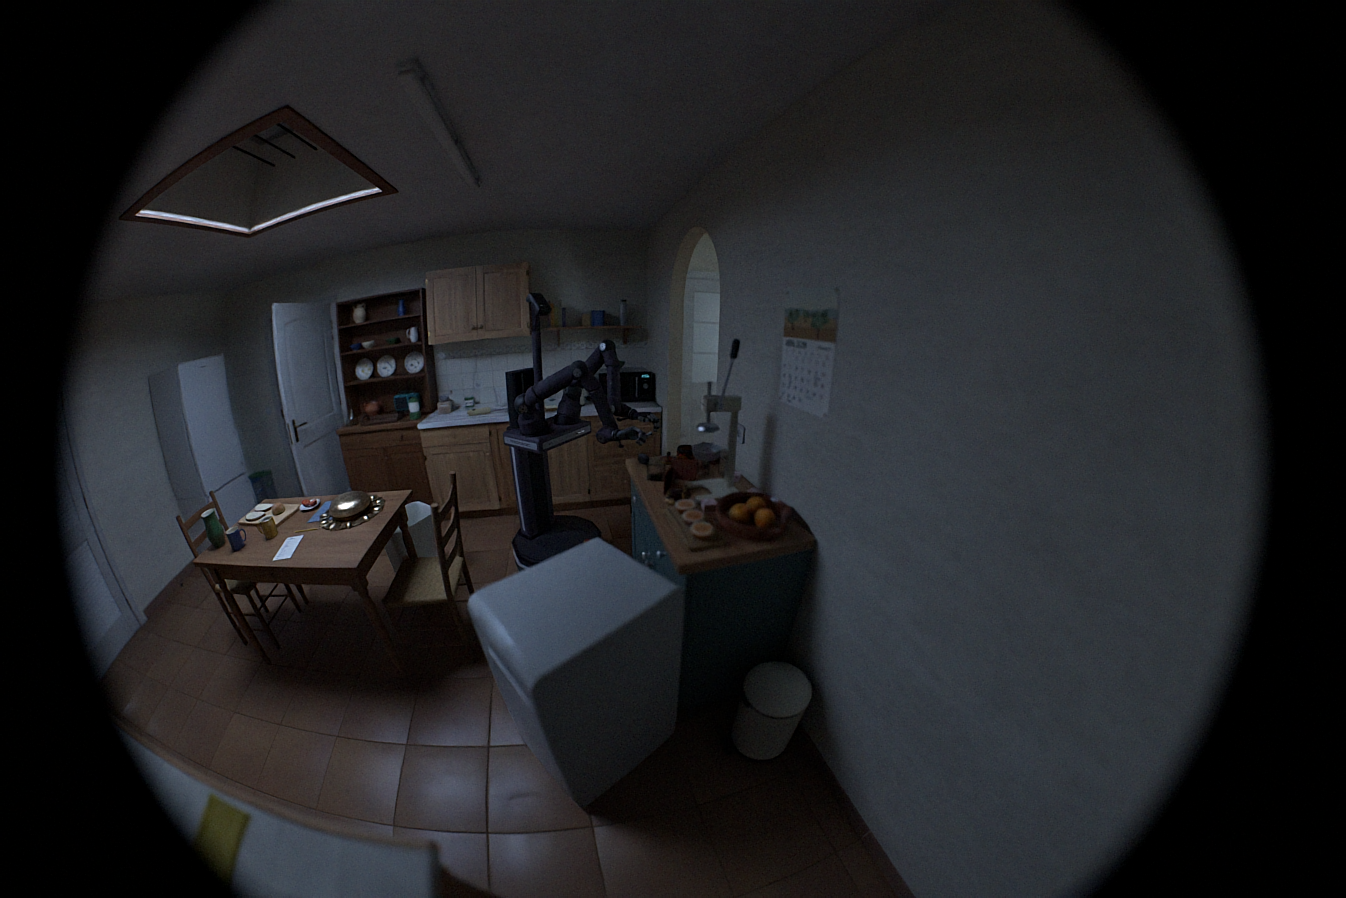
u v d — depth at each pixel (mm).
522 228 2759
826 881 654
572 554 1142
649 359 3418
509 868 700
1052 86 197
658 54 726
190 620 1055
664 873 752
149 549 969
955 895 343
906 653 793
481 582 2220
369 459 2624
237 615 1001
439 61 581
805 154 973
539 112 1028
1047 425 449
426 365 2751
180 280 1025
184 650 838
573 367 1750
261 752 682
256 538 1113
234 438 1903
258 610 1175
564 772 840
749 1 464
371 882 192
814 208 1008
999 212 446
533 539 2310
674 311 2705
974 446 621
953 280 607
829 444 1123
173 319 1205
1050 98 217
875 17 410
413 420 2664
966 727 557
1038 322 435
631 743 1076
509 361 3167
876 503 932
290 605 1609
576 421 2154
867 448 957
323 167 1161
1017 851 270
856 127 728
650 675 1032
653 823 941
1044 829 242
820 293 1066
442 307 2581
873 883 597
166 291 996
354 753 932
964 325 606
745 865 767
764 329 1438
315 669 1256
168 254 651
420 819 779
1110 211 223
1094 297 310
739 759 1199
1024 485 505
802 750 1207
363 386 2794
